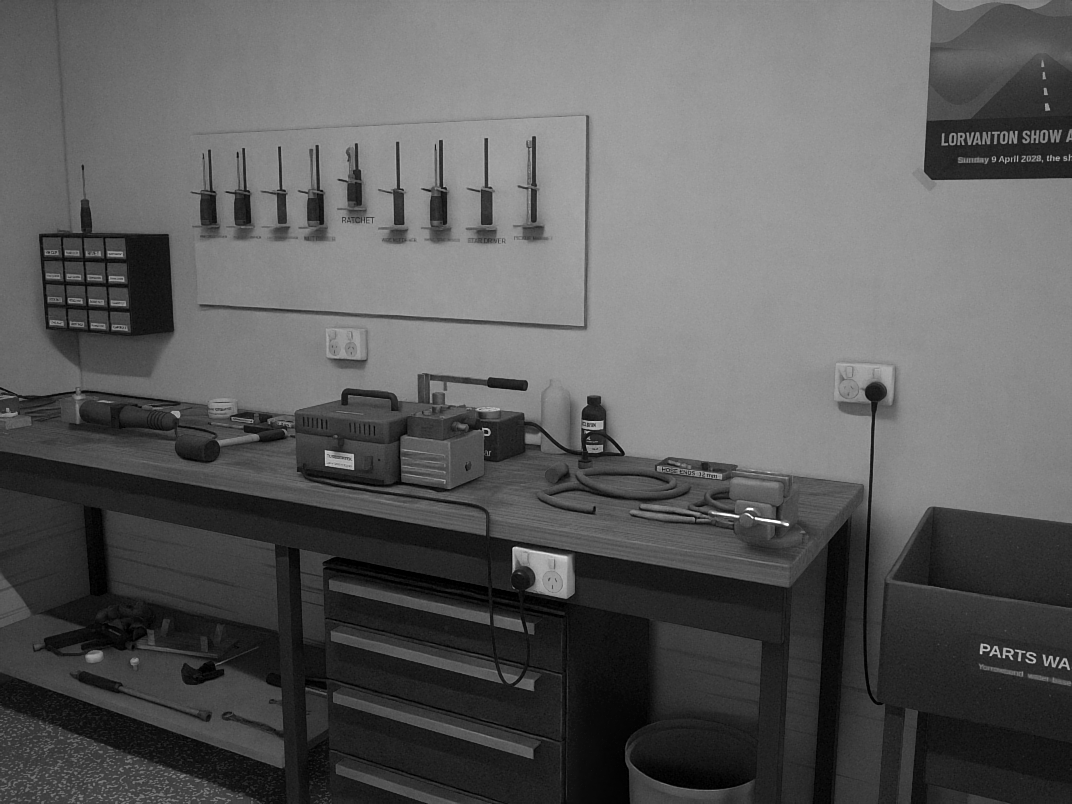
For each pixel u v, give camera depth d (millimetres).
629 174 2417
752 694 2465
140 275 3074
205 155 3018
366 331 2847
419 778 2307
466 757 2233
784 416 2327
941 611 1677
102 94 3210
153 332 3135
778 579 1740
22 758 2824
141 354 3298
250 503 2358
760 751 1868
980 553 2119
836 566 2260
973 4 2019
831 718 2317
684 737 2321
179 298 3179
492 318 2634
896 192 2142
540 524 1956
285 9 2822
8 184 3163
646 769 2291
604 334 2510
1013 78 2005
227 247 3030
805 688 2399
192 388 3211
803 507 2074
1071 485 2065
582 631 2146
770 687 1840
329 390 2948
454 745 2243
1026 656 1624
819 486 2236
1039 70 1982
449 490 2196
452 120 2623
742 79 2259
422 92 2653
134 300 3062
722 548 1817
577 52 2433
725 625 1842
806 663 2389
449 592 2203
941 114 2077
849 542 2269
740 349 2353
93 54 3203
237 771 2770
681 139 2345
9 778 2721
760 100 2247
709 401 2407
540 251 2540
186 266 3145
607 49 2397
